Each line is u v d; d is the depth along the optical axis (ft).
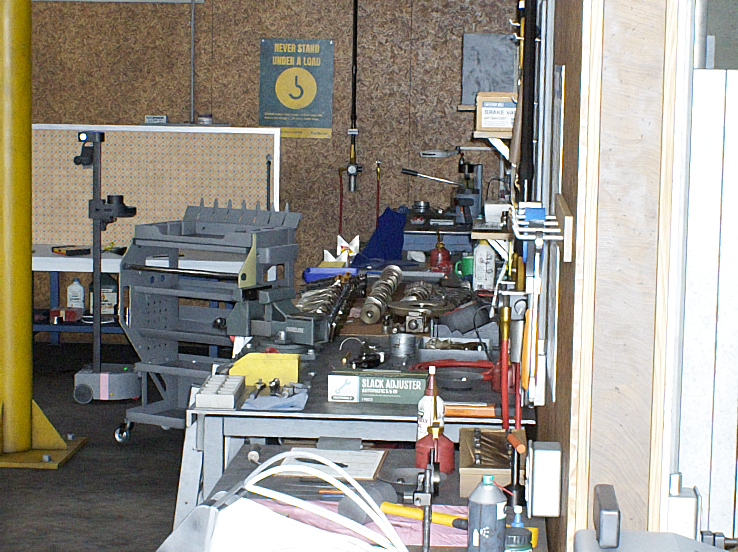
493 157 37.443
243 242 27.191
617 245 8.996
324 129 37.599
